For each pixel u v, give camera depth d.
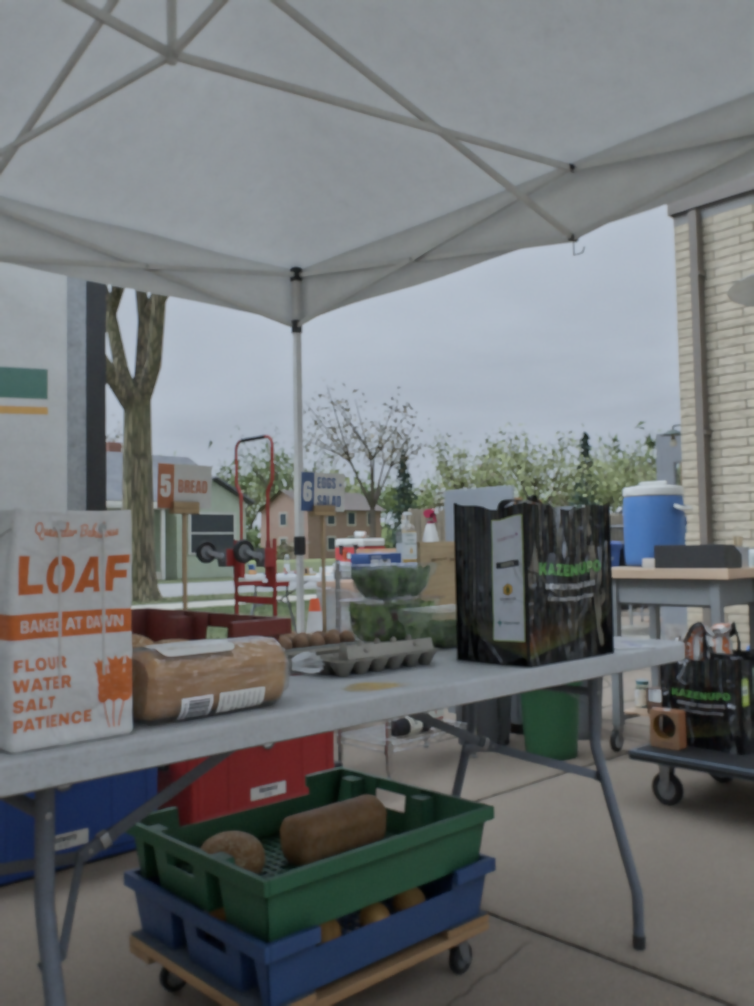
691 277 6.608
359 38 2.710
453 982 2.015
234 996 1.692
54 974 1.257
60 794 2.767
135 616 2.021
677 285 6.794
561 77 2.616
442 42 2.610
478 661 1.955
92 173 3.151
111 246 3.423
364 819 2.130
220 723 1.320
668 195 2.696
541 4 2.415
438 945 1.947
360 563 4.024
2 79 2.686
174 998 1.965
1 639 1.165
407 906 2.035
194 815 3.087
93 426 4.533
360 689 1.613
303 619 3.920
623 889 2.539
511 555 1.898
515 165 3.028
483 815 2.032
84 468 4.489
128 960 2.152
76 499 4.452
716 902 2.436
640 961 2.100
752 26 2.316
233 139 3.232
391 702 1.556
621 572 4.209
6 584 1.154
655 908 2.403
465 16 2.506
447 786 3.664
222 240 3.698
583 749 4.283
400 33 2.634
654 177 2.732
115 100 2.899
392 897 2.146
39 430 4.340
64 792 2.776
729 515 6.454
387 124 3.012
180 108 3.020
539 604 1.891
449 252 3.313
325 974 1.731
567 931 2.270
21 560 1.154
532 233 3.056
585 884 2.582
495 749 2.317
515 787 3.633
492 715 4.344
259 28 2.834
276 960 1.621
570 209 2.951
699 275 6.590
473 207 3.267
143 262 3.512
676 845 2.900
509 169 3.054
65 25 2.598
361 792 2.359
